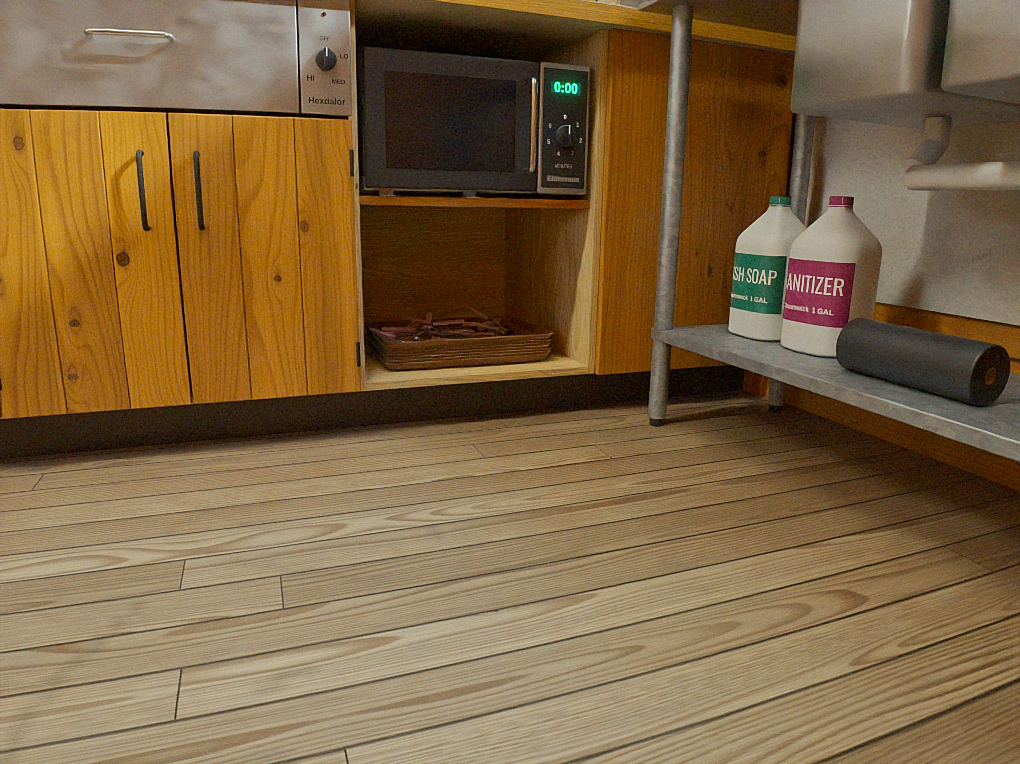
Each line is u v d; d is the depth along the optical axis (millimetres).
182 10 1113
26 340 1147
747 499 1142
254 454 1315
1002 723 619
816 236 1196
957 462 1294
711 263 1619
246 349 1287
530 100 1398
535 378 1624
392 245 1920
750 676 697
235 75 1167
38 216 1110
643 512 1089
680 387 1784
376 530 1013
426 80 1314
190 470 1226
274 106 1202
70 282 1152
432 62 1311
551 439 1434
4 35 1030
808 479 1232
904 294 1368
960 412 876
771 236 1309
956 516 1077
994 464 1222
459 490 1165
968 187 974
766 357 1204
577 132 1450
